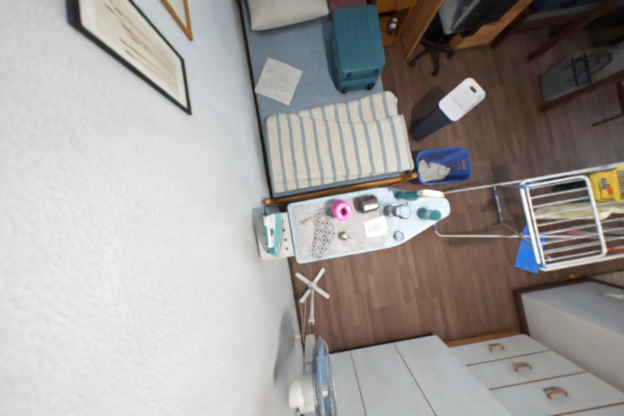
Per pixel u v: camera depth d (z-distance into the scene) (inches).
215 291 21.02
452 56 70.96
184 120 20.84
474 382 47.19
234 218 29.18
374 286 68.24
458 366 52.06
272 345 36.11
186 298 16.61
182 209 18.07
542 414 42.26
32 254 8.24
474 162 70.20
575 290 62.53
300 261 34.48
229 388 20.48
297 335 60.59
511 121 70.87
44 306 8.32
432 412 42.45
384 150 48.90
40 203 8.75
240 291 26.95
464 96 52.24
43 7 10.14
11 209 7.88
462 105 52.09
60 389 8.36
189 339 16.14
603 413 40.63
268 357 33.06
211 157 25.37
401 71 71.82
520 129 70.73
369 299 68.03
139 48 16.00
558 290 64.05
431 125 58.99
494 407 41.34
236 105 39.77
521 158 70.23
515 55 72.02
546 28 72.48
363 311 67.85
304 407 25.93
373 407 45.59
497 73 71.71
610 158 70.17
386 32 68.92
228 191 28.74
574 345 53.25
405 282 68.28
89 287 10.00
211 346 18.77
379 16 69.20
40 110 9.31
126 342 11.30
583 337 51.00
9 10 8.84
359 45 45.40
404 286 68.21
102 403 9.71
